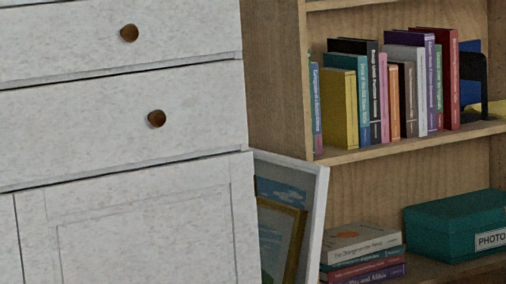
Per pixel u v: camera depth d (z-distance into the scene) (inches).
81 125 88.74
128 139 90.96
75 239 90.57
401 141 113.57
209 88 93.63
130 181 91.79
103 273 92.39
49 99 87.03
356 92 110.58
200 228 96.02
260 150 112.31
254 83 111.53
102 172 91.29
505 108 124.17
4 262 87.88
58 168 88.52
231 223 97.66
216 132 94.79
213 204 96.17
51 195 88.68
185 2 91.01
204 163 94.81
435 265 121.77
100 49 88.25
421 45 113.59
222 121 94.86
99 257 91.92
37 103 86.62
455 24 127.10
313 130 108.70
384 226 127.89
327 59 113.31
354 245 115.41
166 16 90.44
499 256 123.39
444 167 130.47
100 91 88.96
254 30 109.67
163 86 91.54
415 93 114.04
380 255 117.21
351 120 110.86
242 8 110.60
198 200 95.38
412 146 113.01
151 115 90.37
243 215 97.72
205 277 97.23
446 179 130.98
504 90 129.26
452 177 131.36
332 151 111.09
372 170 125.49
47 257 89.56
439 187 130.70
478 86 127.63
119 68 90.21
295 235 105.63
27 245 88.54
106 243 91.98
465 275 119.79
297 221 105.47
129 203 92.50
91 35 87.66
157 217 93.79
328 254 113.61
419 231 124.61
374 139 112.48
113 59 88.95
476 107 123.96
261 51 109.41
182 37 91.50
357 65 109.61
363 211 126.01
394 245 118.65
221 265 97.78
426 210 124.07
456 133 115.65
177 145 93.23
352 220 125.51
